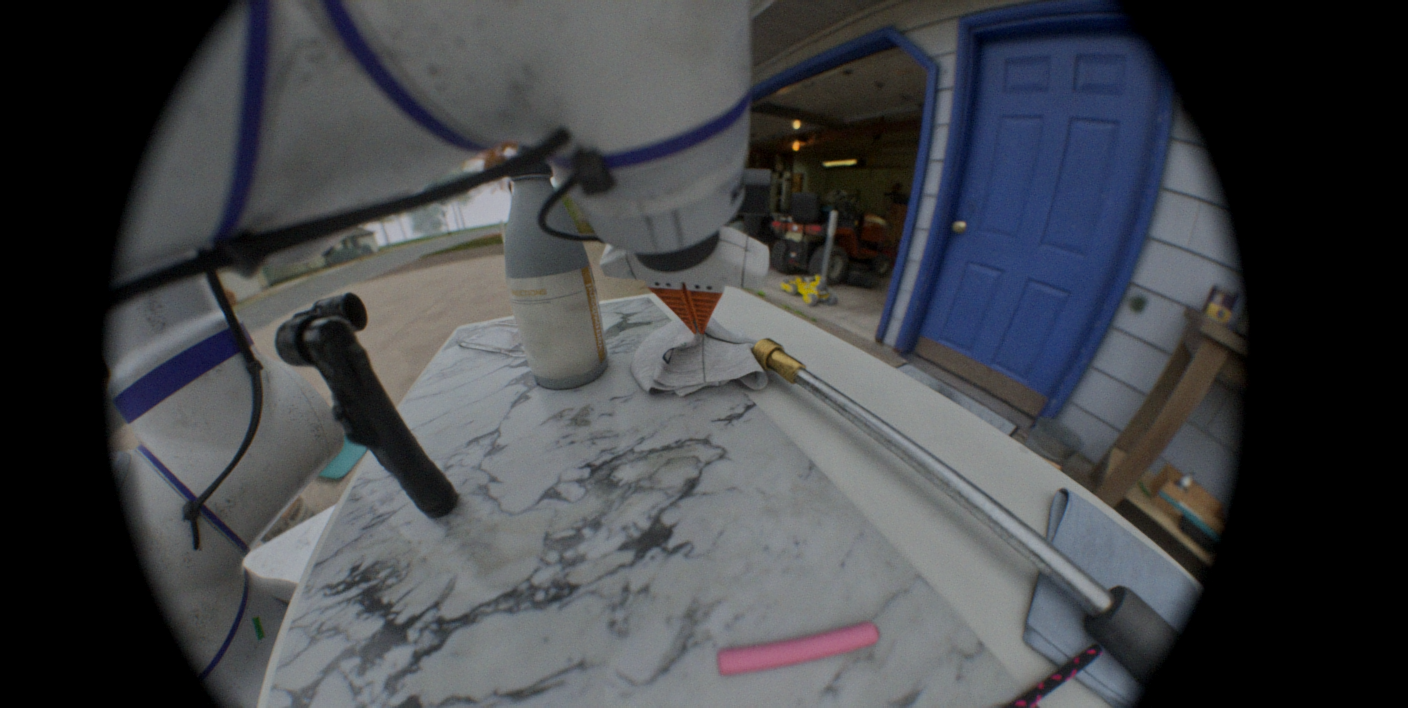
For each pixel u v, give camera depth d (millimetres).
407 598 119
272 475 176
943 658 90
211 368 130
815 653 99
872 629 103
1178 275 417
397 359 2003
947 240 1435
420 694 81
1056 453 779
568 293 259
